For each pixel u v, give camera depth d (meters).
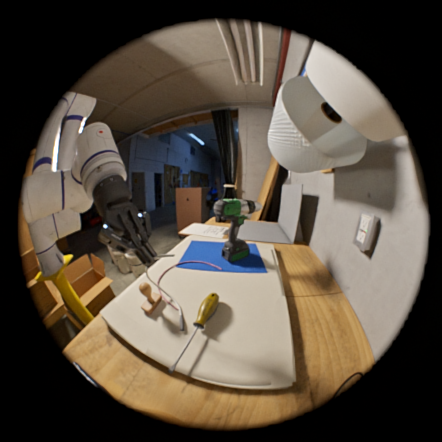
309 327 0.191
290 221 0.753
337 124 0.142
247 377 0.093
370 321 0.088
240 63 0.321
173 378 0.089
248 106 1.578
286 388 0.059
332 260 0.393
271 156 1.809
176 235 2.922
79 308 0.252
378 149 0.108
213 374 0.101
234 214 0.402
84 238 2.082
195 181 10.751
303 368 0.092
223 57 0.508
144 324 0.178
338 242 0.370
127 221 0.166
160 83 0.851
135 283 0.293
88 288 0.753
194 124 2.619
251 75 0.438
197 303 0.269
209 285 0.337
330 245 0.428
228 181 2.145
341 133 0.147
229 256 0.438
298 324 0.211
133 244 0.167
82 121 0.156
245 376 0.095
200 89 1.197
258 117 1.722
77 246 1.623
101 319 0.150
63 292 0.182
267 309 0.250
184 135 6.851
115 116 1.233
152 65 0.425
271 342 0.161
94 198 0.130
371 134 0.055
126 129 1.967
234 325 0.211
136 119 1.695
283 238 0.752
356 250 0.254
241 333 0.191
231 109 1.847
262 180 2.095
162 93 1.117
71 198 0.128
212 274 0.387
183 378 0.094
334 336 0.134
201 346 0.158
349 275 0.262
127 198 0.178
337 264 0.351
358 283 0.205
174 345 0.150
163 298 0.264
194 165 10.086
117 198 0.150
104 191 0.132
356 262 0.242
